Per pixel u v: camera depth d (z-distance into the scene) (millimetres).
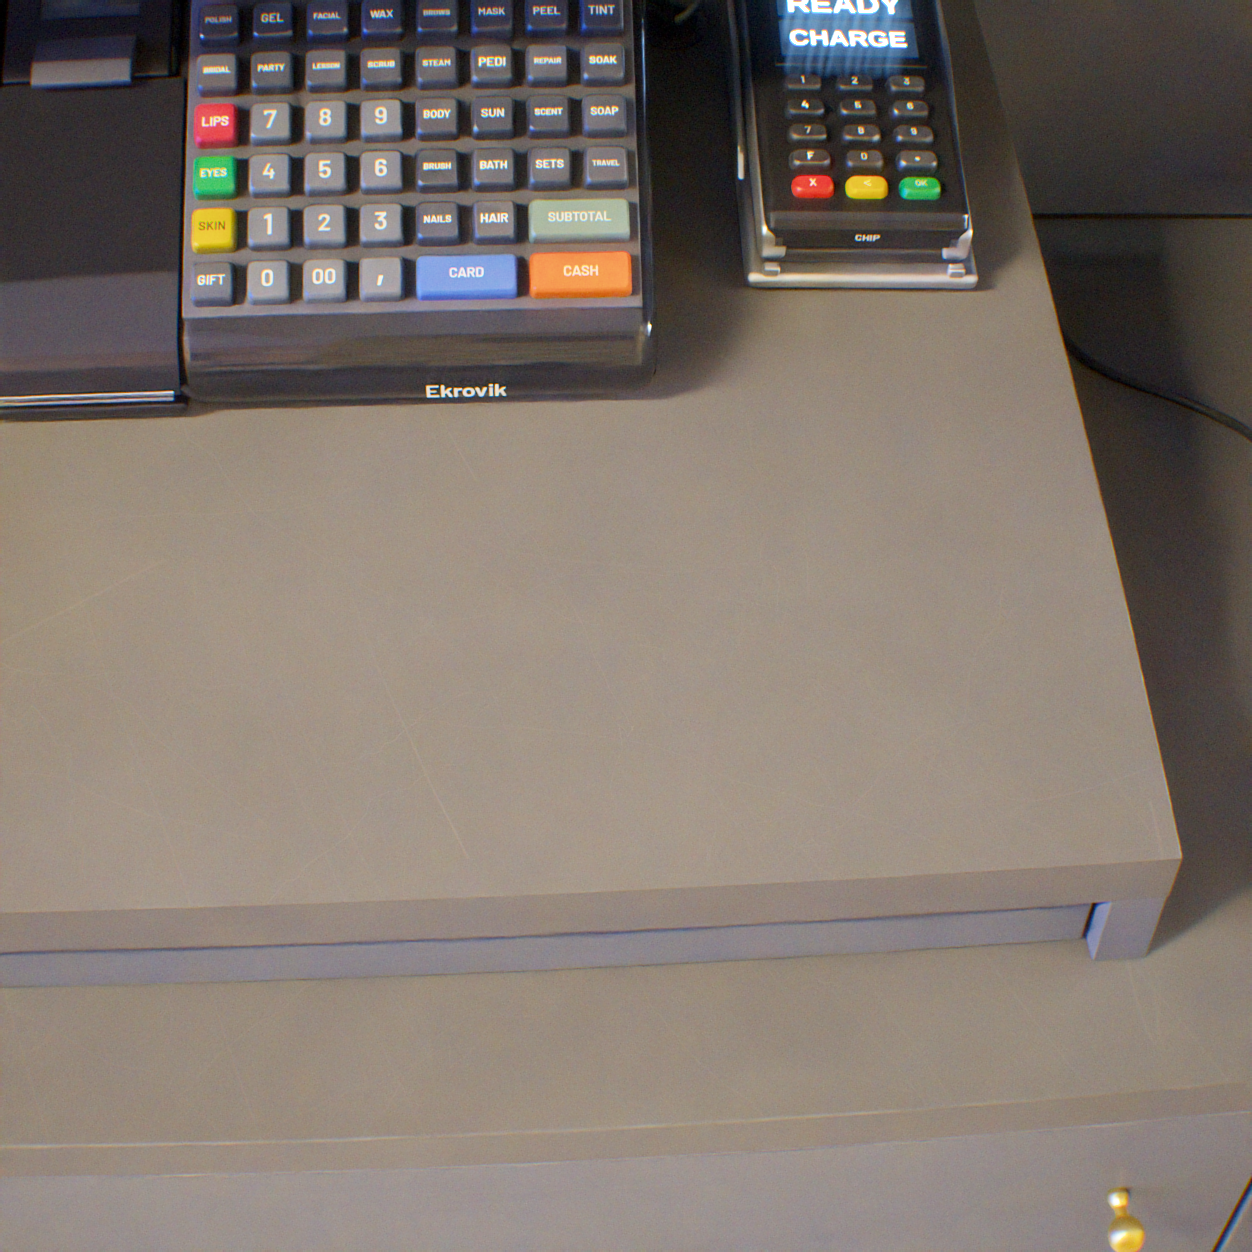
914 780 652
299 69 709
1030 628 684
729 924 646
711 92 819
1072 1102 644
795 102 755
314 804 642
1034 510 710
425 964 664
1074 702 669
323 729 657
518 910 633
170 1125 631
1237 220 967
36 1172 636
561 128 703
